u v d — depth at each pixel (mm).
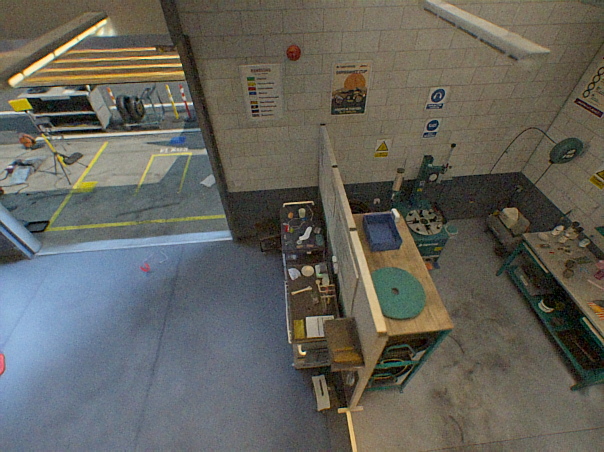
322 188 3968
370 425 3147
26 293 4290
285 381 3452
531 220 4480
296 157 3994
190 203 5624
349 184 4434
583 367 3320
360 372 2445
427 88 3491
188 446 3032
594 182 3522
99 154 6818
